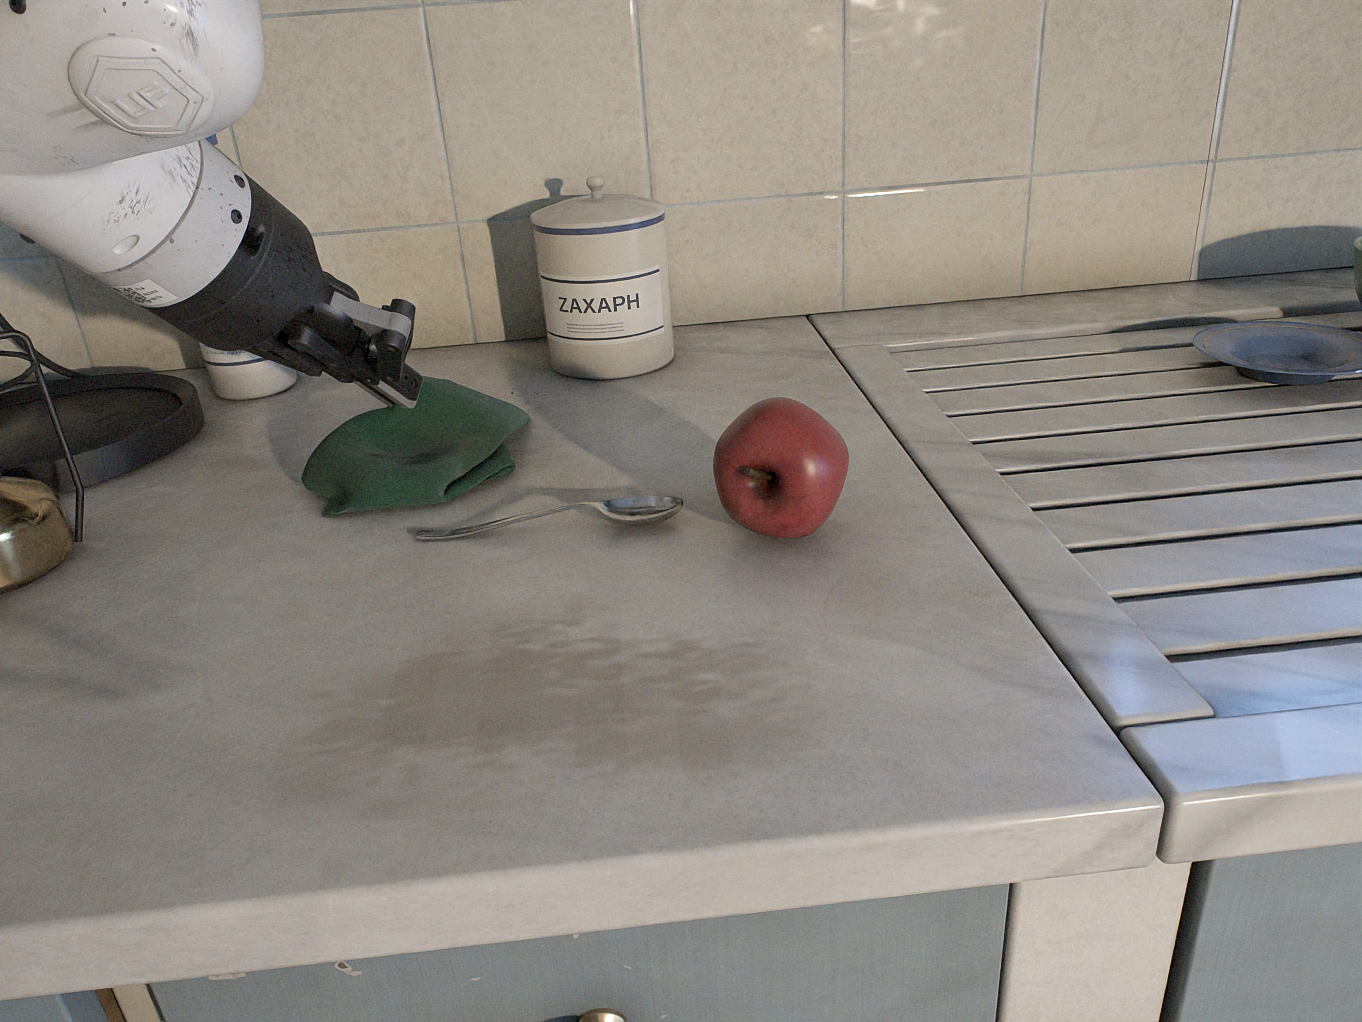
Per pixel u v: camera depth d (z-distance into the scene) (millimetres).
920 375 727
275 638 453
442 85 758
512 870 321
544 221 704
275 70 745
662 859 322
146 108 329
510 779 358
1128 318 793
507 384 747
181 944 318
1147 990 413
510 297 831
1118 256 860
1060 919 391
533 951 369
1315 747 346
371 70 750
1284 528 504
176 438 666
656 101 776
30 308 802
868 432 621
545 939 367
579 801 346
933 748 359
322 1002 371
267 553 528
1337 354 678
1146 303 825
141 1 305
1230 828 336
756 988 387
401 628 453
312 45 740
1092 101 803
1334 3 787
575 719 385
